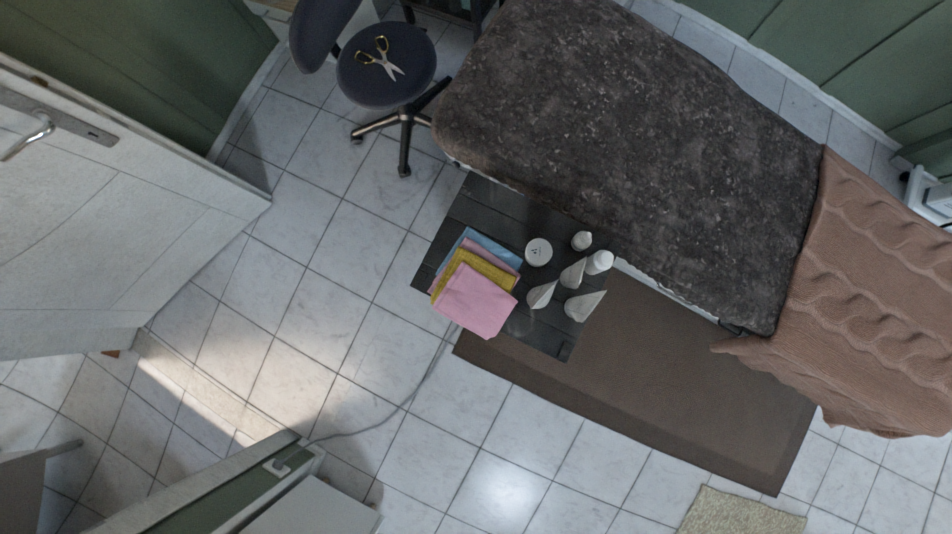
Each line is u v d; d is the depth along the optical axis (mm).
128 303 1392
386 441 1579
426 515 1551
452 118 947
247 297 1627
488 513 1554
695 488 1562
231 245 1647
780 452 1568
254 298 1627
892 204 1027
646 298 1627
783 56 1656
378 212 1661
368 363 1607
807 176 1047
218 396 1587
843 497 1550
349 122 1697
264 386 1594
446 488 1563
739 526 1537
